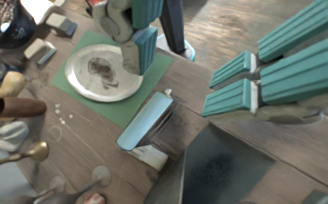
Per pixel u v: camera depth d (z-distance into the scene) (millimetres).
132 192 277
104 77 348
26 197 260
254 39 1094
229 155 236
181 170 168
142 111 164
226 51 1141
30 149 352
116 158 301
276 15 1081
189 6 1330
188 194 243
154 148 276
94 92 348
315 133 212
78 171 323
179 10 585
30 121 405
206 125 257
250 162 225
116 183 290
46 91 410
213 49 1177
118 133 312
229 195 225
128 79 326
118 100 324
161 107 160
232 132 245
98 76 355
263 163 220
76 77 377
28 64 463
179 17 627
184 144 265
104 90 340
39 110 374
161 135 282
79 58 388
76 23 421
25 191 337
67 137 353
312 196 194
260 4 1134
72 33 427
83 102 355
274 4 1102
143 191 271
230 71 60
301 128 218
